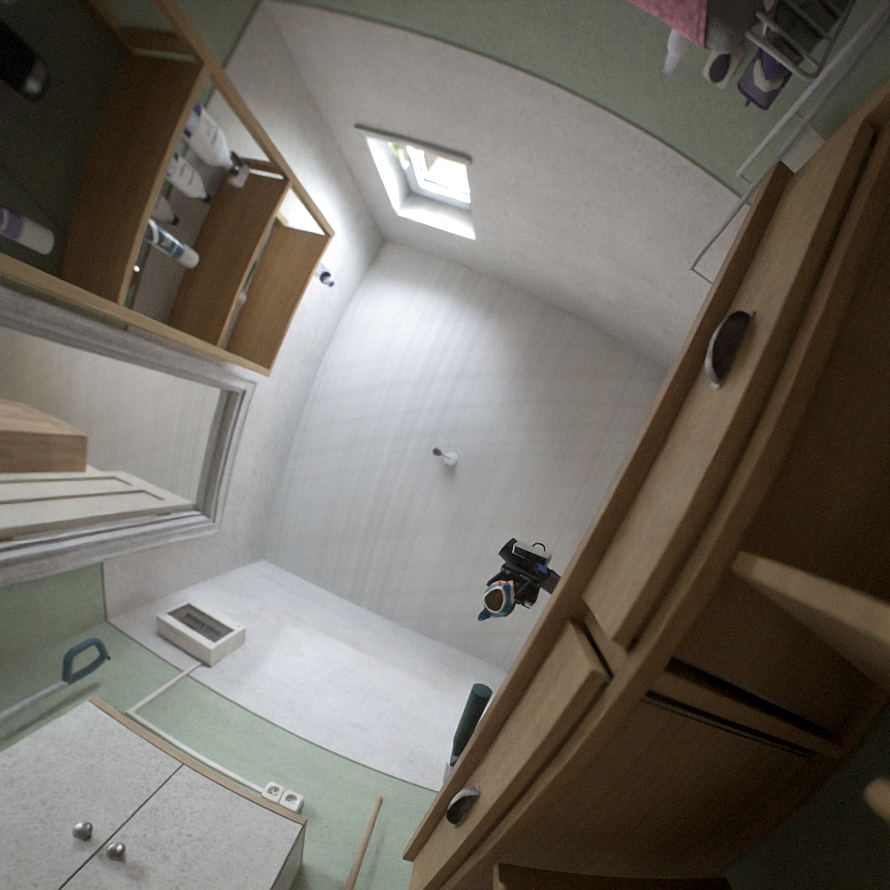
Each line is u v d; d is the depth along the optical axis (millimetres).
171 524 1103
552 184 740
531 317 1599
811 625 217
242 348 944
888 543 257
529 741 333
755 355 201
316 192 798
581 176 670
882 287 164
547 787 296
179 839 398
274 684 1209
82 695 615
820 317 159
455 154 691
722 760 345
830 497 239
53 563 590
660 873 448
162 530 1050
